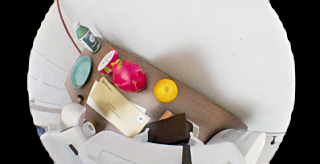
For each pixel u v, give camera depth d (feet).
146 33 0.564
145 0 0.288
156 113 0.819
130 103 0.809
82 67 0.895
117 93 0.827
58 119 1.641
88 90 0.831
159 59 0.845
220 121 0.808
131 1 0.314
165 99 0.698
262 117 0.392
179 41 0.476
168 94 0.687
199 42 0.394
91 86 0.848
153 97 0.861
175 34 0.440
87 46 0.775
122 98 0.817
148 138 0.394
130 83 0.633
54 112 1.407
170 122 0.536
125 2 0.329
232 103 0.693
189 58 0.569
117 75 0.615
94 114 0.759
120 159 0.170
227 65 0.391
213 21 0.240
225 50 0.323
